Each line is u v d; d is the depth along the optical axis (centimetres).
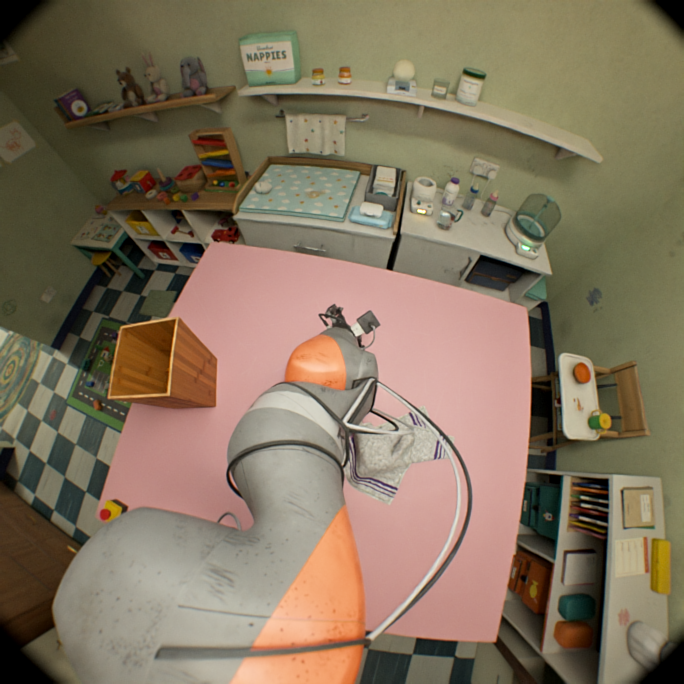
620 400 93.7
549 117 79.1
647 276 96.8
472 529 66.5
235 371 87.6
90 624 7.0
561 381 99.7
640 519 63.5
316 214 117.3
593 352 133.1
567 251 141.8
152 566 9.9
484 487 72.0
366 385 36.7
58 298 173.7
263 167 133.0
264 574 11.7
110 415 160.4
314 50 79.0
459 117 94.2
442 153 114.4
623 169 83.0
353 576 13.9
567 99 69.9
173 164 147.2
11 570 71.2
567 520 91.3
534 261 113.9
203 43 76.9
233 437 25.3
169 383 54.8
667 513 63.6
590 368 102.3
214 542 13.0
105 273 218.9
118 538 10.9
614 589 55.1
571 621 69.8
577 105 70.1
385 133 112.2
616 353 113.7
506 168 109.7
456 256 124.3
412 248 128.0
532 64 64.2
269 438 23.1
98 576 8.7
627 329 107.9
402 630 53.4
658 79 50.1
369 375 41.8
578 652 63.5
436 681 93.6
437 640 105.5
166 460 73.7
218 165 129.1
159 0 60.0
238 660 7.5
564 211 117.7
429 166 123.9
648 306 95.3
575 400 96.2
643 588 53.6
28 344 182.9
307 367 40.6
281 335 93.3
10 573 69.6
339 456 26.5
